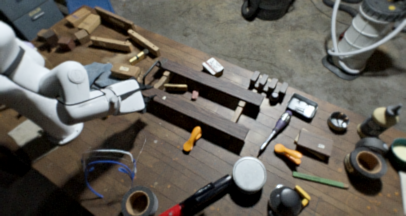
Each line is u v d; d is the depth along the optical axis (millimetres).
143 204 703
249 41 2343
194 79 898
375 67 2087
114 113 673
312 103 863
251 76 960
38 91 578
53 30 1123
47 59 1067
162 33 2467
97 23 1174
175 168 760
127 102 685
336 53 1945
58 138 817
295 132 813
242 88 864
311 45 2275
